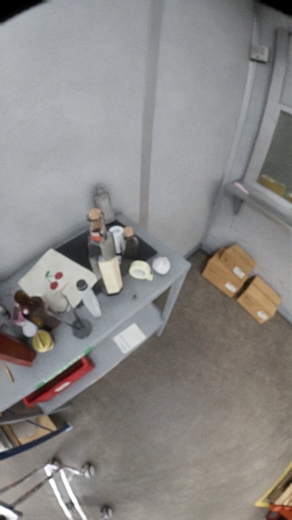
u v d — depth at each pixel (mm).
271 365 1065
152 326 878
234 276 1345
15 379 256
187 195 973
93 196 532
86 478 439
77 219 546
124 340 819
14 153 246
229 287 1424
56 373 303
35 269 460
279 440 585
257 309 1289
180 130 564
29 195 357
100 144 408
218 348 1190
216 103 537
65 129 300
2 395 216
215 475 488
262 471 401
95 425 772
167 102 416
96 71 204
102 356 756
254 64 326
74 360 331
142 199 720
